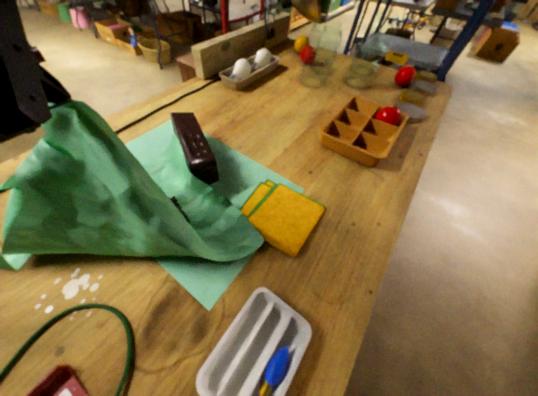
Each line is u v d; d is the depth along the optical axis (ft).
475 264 4.193
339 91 2.347
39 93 0.532
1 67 0.513
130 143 1.667
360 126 1.934
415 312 3.620
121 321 0.947
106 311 0.977
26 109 0.495
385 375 3.102
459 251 4.344
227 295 1.037
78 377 0.840
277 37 3.026
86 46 9.486
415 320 3.548
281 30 3.020
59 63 8.400
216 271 1.101
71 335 0.919
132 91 7.459
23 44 0.523
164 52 8.517
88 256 1.123
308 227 1.247
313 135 1.851
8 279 1.040
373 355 3.234
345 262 1.168
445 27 9.612
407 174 1.607
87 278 1.057
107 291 1.027
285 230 1.234
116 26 9.827
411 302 3.712
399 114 1.779
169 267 1.103
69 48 9.271
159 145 1.671
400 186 1.530
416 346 3.332
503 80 9.399
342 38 11.795
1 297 0.992
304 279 1.101
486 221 4.822
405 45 4.631
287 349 0.865
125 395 0.816
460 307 3.706
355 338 0.959
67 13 11.014
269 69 2.492
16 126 0.525
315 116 2.032
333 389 0.853
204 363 0.825
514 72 10.015
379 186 1.521
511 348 3.371
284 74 2.541
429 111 2.165
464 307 3.709
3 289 1.013
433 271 4.065
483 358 3.280
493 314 3.664
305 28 12.566
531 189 5.489
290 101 2.178
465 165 5.925
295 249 1.148
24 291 1.012
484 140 6.663
